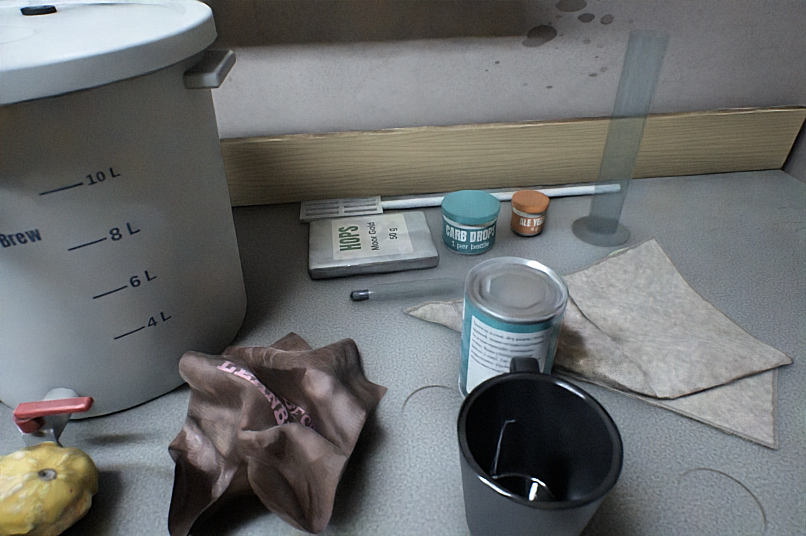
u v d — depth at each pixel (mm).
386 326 493
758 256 578
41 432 350
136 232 338
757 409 402
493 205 577
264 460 336
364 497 350
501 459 348
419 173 697
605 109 694
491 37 621
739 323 487
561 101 680
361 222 618
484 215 558
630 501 345
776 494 347
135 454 381
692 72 677
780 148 740
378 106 656
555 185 733
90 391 387
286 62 611
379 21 596
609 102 688
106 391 393
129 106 302
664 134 705
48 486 298
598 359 424
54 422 358
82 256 322
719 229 627
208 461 368
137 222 336
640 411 405
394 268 558
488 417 320
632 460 370
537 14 611
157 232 352
